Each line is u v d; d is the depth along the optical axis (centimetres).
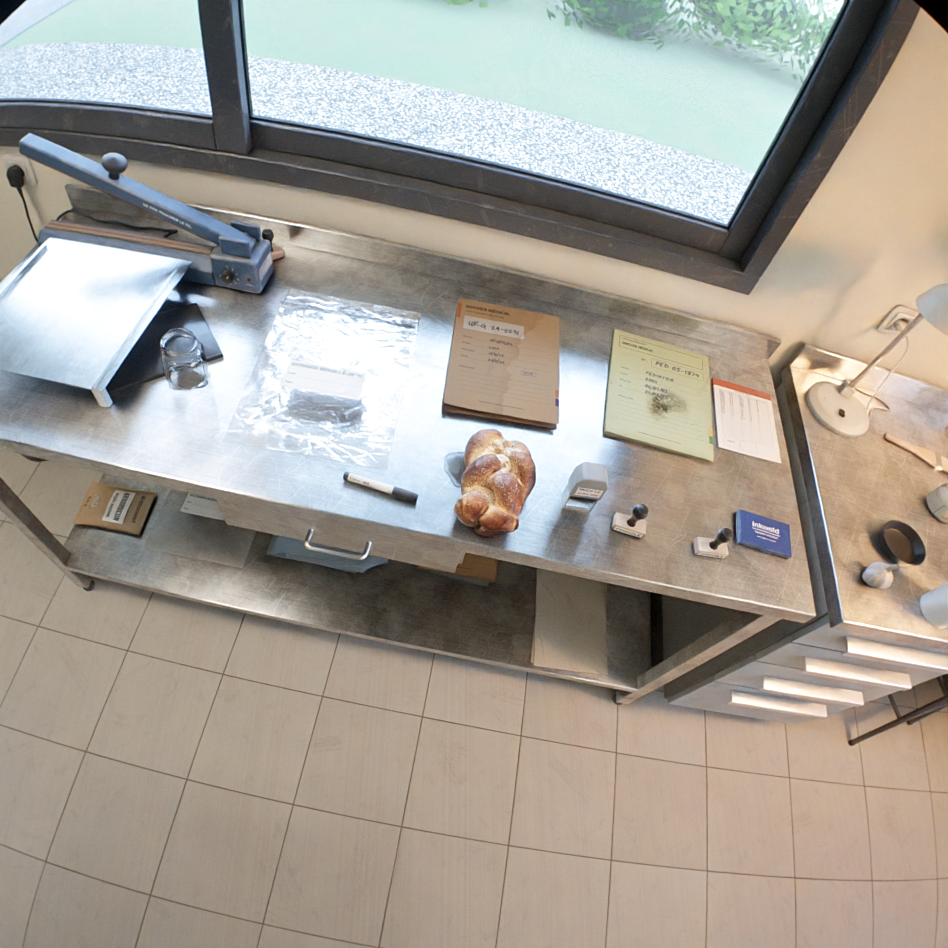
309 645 172.9
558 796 161.2
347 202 123.8
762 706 148.1
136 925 127.1
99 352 99.5
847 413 129.8
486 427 112.5
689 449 116.6
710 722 179.5
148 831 139.3
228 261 114.6
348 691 167.7
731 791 168.6
